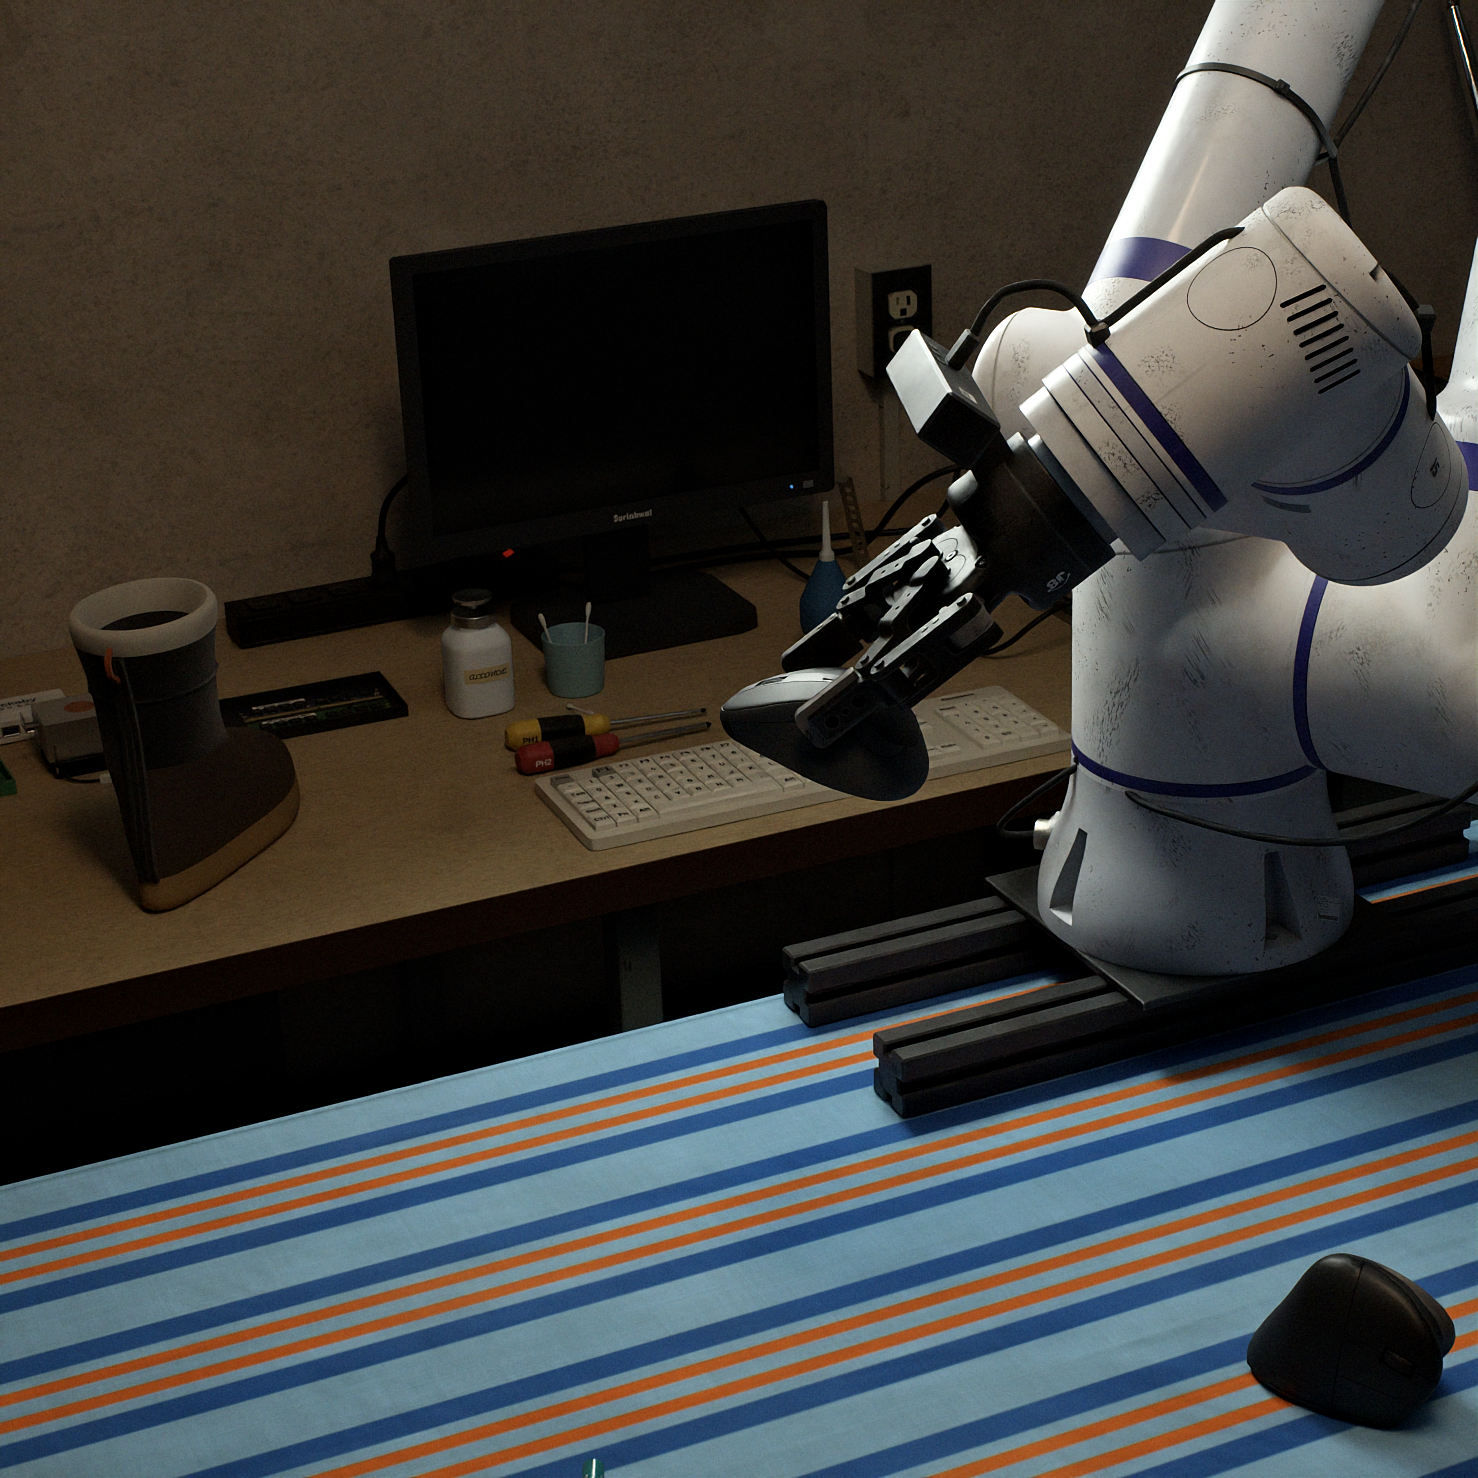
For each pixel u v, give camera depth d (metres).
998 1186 1.624
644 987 2.443
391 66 2.806
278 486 2.907
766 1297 1.531
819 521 3.139
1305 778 1.746
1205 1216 1.586
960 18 3.042
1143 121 3.177
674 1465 1.400
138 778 2.251
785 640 2.808
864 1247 1.572
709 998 3.290
